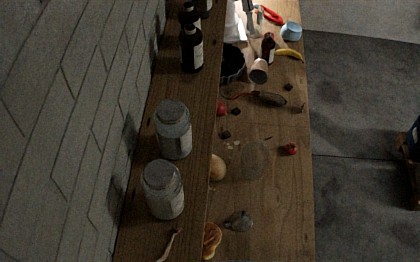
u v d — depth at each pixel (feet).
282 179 5.673
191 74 4.255
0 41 1.375
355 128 9.657
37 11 1.638
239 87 6.635
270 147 5.976
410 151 8.649
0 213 1.489
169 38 4.578
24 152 1.674
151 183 2.896
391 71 10.761
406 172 8.930
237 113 6.281
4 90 1.456
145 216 3.362
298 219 5.327
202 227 3.304
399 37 11.395
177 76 4.241
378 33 11.410
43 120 1.826
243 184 5.638
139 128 3.875
